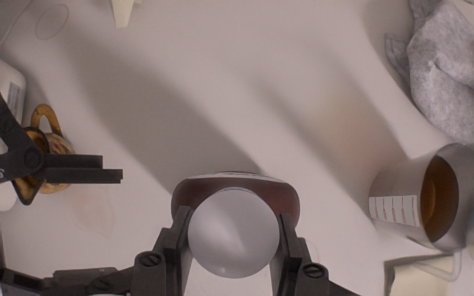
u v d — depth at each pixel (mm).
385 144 373
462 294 331
